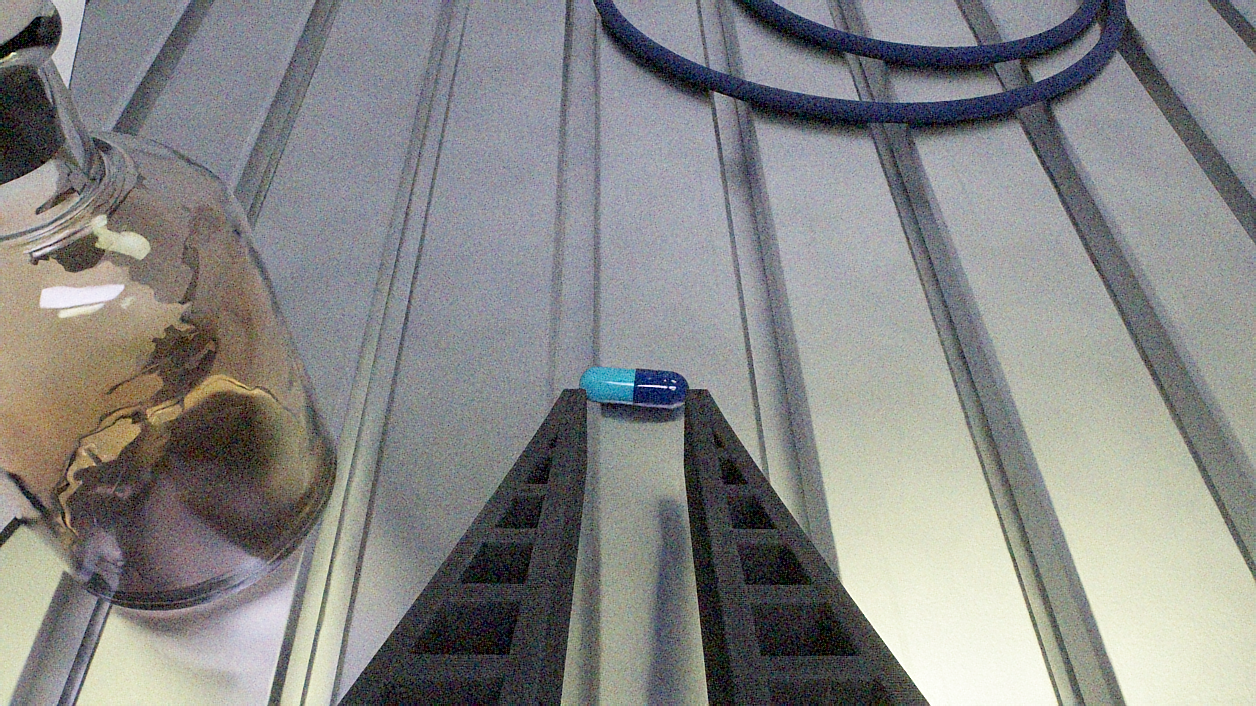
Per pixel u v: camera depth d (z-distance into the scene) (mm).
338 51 275
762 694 79
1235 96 259
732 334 198
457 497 170
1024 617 154
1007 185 232
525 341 196
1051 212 225
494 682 82
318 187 232
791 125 249
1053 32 271
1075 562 161
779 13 279
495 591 96
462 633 95
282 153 242
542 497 119
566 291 224
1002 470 188
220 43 279
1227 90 261
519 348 195
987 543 164
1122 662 149
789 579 105
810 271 211
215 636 152
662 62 264
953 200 228
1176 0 296
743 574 107
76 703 145
